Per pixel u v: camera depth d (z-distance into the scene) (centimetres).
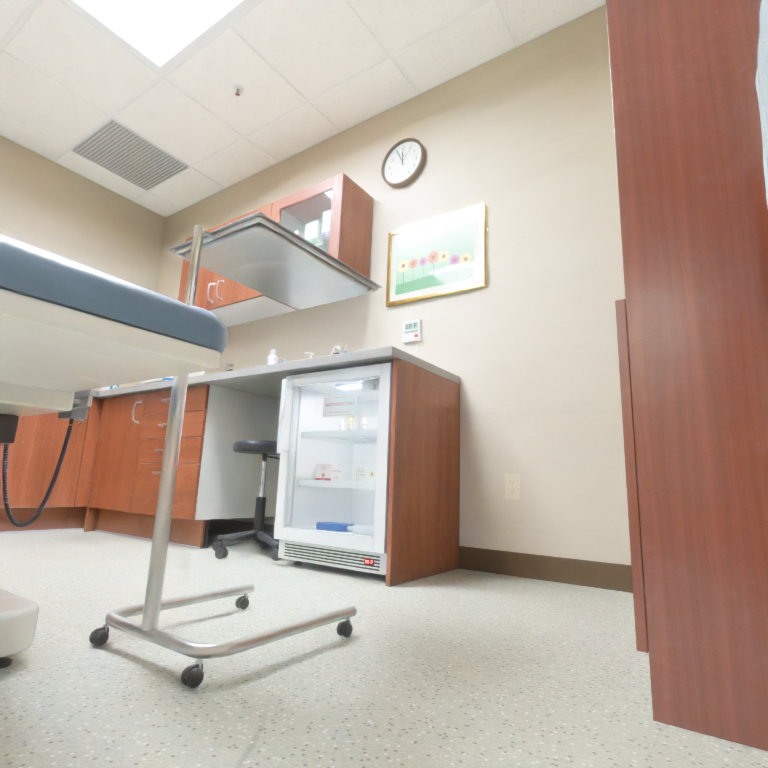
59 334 60.4
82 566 194.6
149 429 289.1
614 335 205.5
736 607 77.3
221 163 365.9
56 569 186.7
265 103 305.9
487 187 255.1
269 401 300.5
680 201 93.2
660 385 89.3
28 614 92.7
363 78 284.2
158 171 376.6
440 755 67.8
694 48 97.0
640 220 96.7
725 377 83.9
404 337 264.8
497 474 223.1
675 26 99.9
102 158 363.7
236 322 349.7
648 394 90.1
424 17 245.8
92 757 64.1
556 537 203.6
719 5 95.8
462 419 238.3
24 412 113.0
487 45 259.9
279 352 323.5
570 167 230.8
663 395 88.7
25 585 158.7
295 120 319.4
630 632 131.6
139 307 65.8
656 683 81.4
